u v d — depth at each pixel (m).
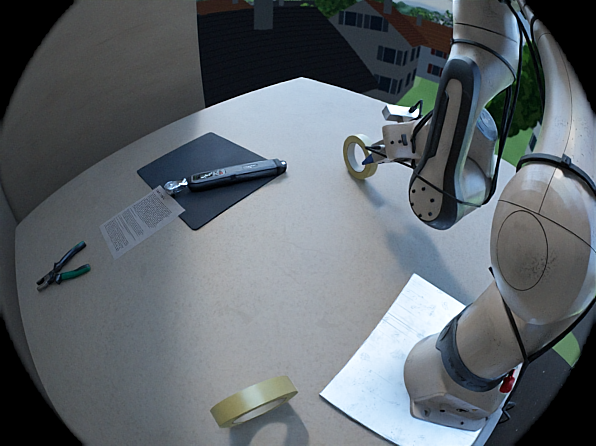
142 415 0.286
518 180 0.117
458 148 0.296
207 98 12.078
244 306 0.452
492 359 0.195
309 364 0.382
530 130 7.089
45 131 0.692
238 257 0.527
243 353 0.391
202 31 10.062
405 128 0.447
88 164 0.962
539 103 6.240
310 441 0.290
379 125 0.967
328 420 0.315
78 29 0.547
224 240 0.556
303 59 10.939
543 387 0.720
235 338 0.409
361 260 0.529
